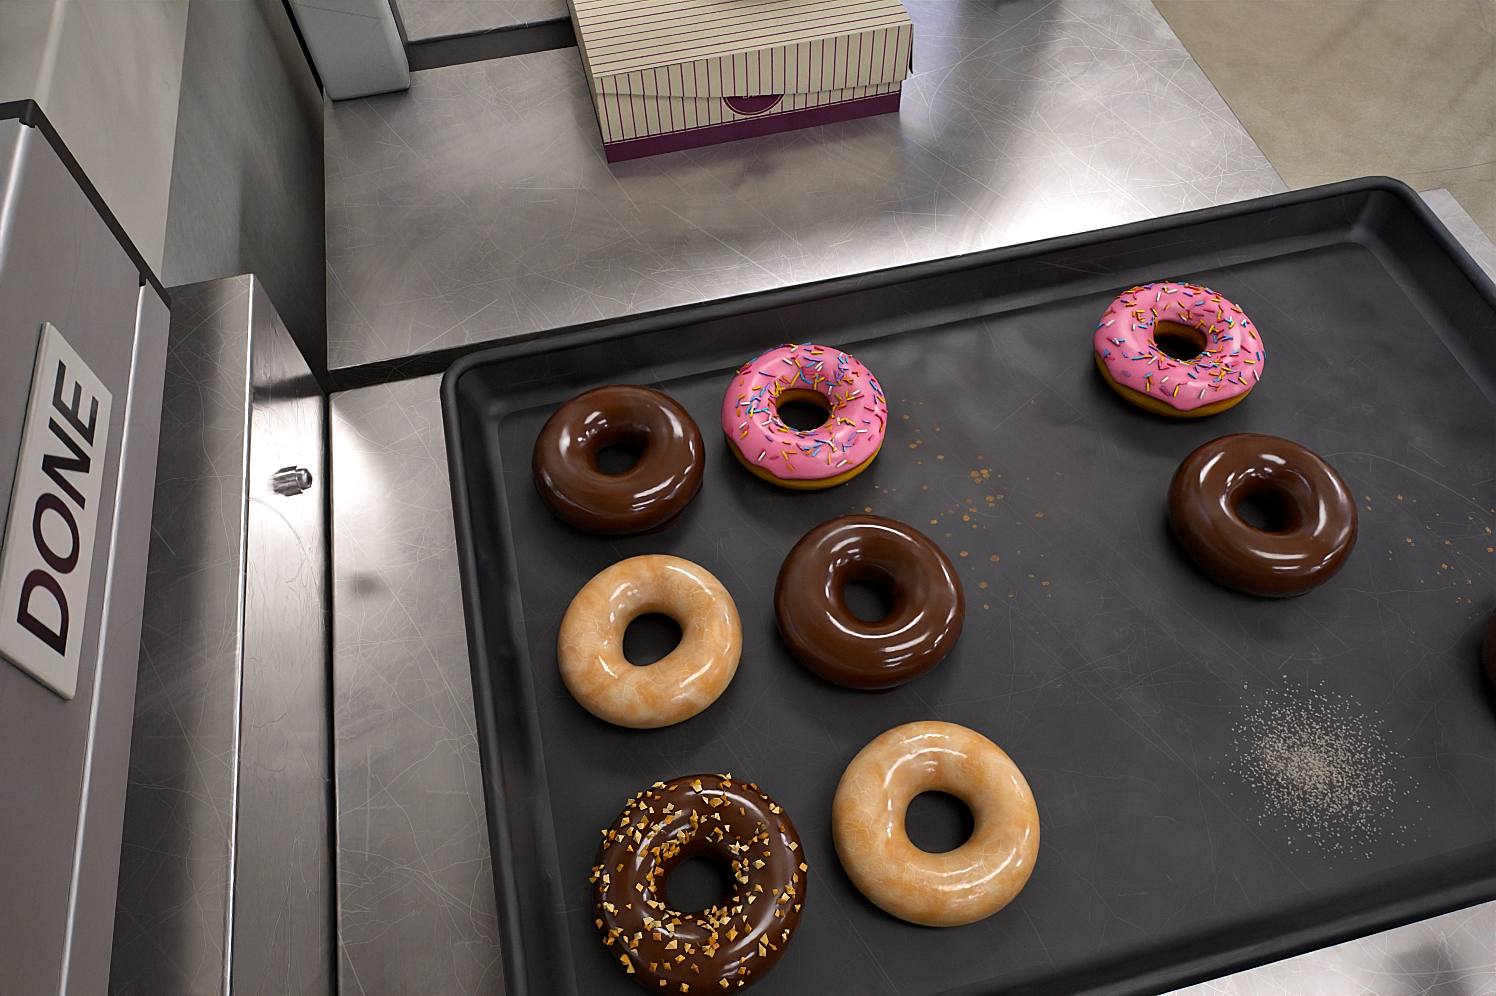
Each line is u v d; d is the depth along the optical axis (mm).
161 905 380
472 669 499
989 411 610
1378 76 2169
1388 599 541
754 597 549
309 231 946
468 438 584
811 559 524
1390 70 2179
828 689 521
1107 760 499
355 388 635
